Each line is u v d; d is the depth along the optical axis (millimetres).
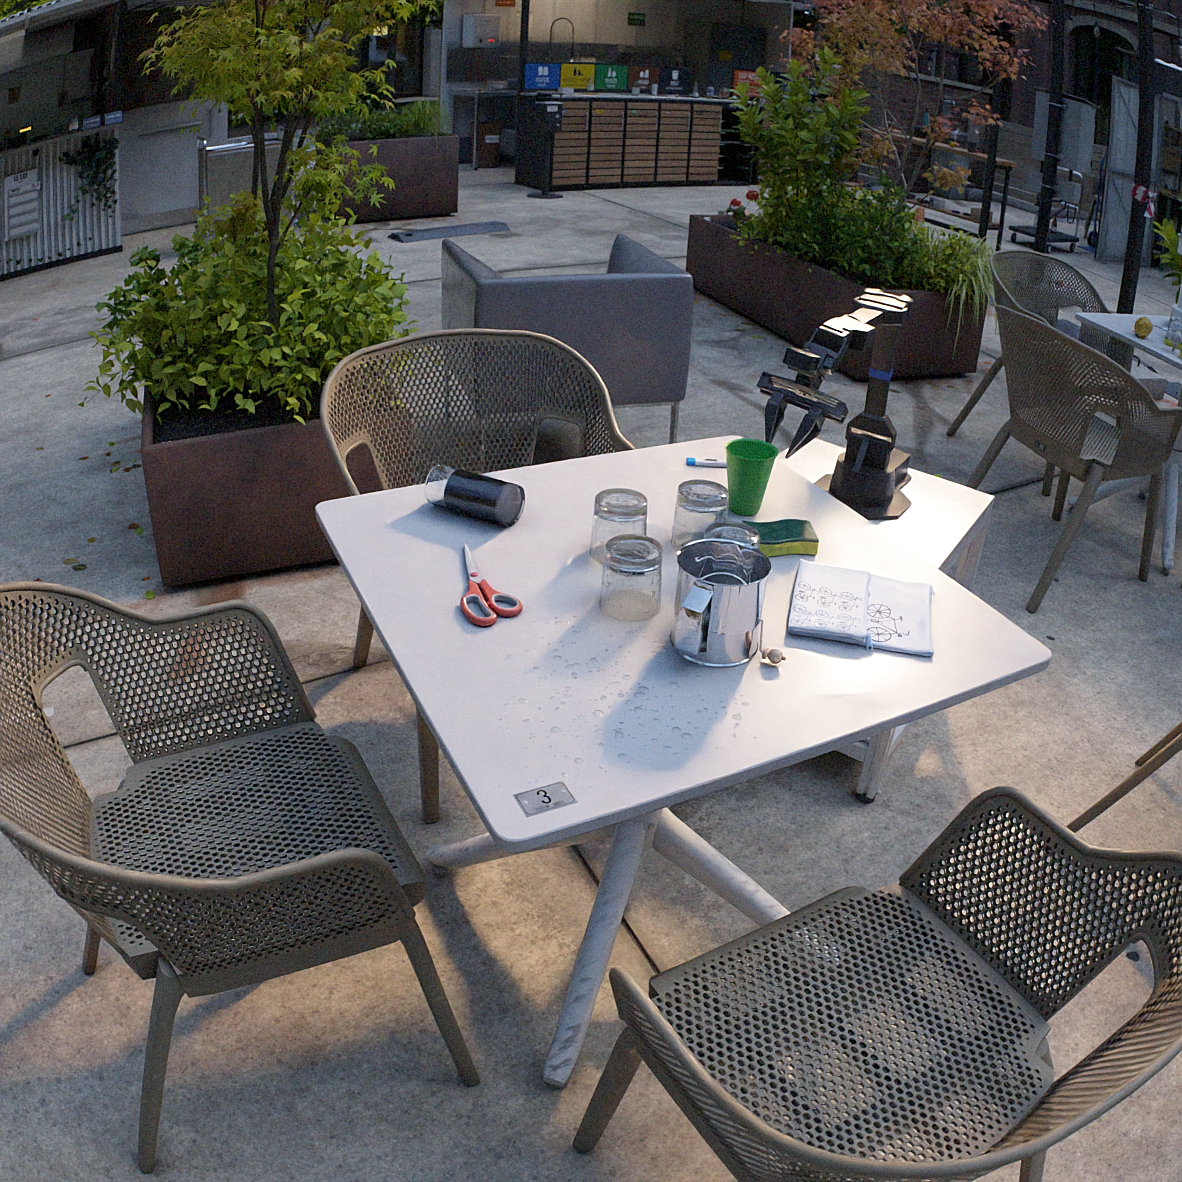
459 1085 1470
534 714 1129
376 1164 1321
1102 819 2045
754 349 4853
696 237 5656
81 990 1520
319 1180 1278
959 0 3848
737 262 5280
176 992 1112
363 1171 1306
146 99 6874
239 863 1279
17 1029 1401
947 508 2072
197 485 2562
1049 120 5945
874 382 1949
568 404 2197
